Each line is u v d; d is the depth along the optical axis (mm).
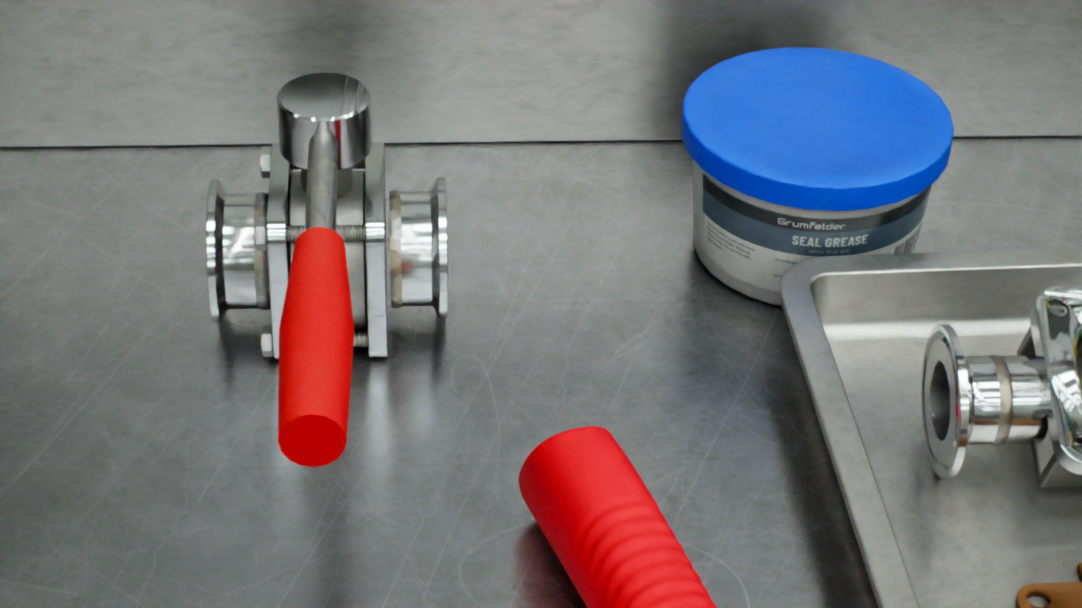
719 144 758
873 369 746
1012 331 765
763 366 752
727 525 684
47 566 661
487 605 652
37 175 841
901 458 707
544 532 659
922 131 771
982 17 847
